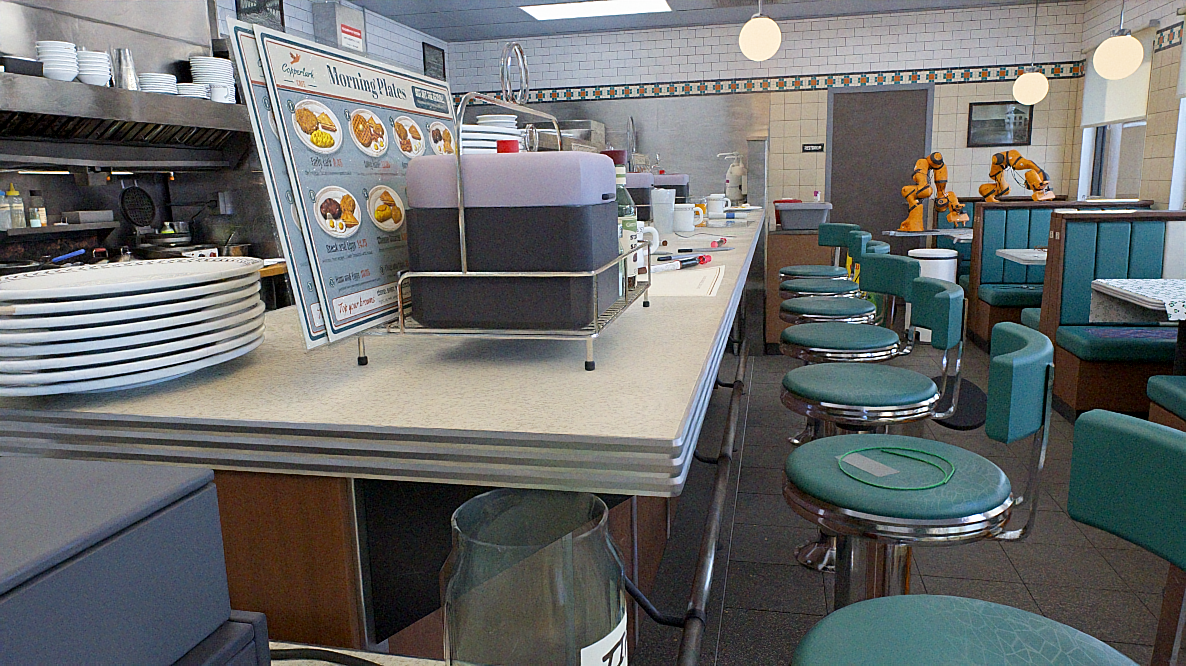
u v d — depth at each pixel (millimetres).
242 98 4241
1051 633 855
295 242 667
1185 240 4059
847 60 7487
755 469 3538
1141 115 5810
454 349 867
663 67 7856
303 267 673
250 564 648
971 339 6137
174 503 417
